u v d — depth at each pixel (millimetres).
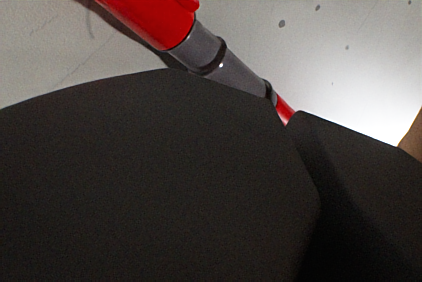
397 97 211
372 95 199
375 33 178
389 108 212
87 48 122
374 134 217
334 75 179
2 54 110
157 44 119
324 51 169
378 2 170
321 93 180
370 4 168
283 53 159
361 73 187
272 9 146
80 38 119
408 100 217
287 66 163
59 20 113
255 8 143
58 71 121
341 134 50
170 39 117
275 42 155
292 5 150
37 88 120
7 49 110
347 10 164
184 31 117
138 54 131
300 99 176
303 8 153
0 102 116
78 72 124
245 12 142
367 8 168
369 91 196
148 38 117
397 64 197
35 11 109
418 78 212
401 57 196
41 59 117
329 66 175
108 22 121
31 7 108
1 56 110
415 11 185
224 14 138
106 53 126
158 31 114
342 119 197
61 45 117
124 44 127
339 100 189
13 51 111
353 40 174
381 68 192
